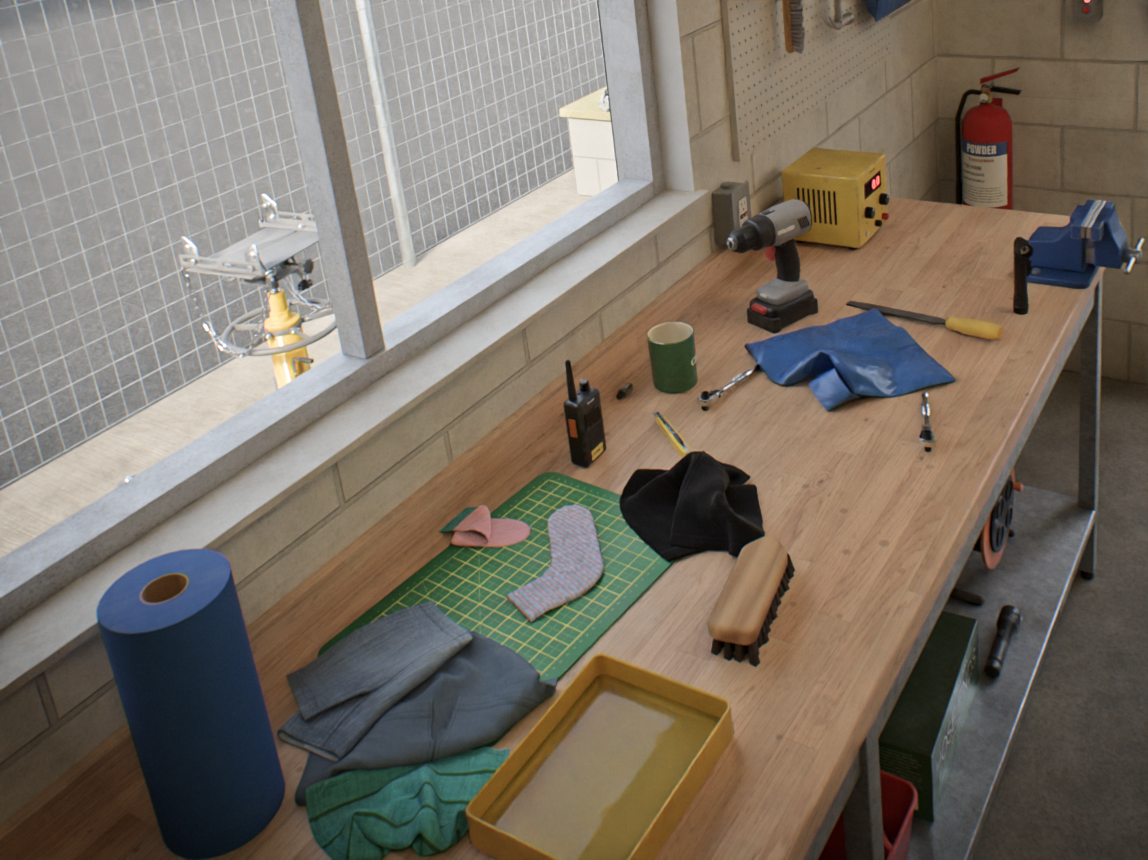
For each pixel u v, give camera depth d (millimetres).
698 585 1468
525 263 1916
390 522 1564
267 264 3094
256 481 1416
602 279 2003
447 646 1366
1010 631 2245
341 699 1313
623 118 2238
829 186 2403
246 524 1347
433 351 1708
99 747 1226
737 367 2000
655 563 1513
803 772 1179
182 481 1373
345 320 1628
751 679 1307
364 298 1619
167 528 1339
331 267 1607
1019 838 2069
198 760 1115
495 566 1540
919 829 1884
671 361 1914
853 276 2310
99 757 1213
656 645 1373
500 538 1593
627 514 1614
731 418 1843
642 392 1950
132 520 1318
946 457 1683
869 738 1367
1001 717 2085
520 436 1801
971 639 2092
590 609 1441
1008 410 1787
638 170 2259
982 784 1954
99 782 1213
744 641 1312
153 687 1084
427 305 1789
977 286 2212
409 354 1692
